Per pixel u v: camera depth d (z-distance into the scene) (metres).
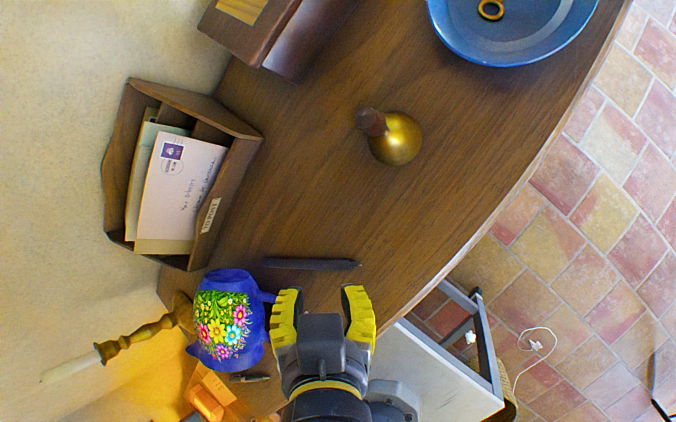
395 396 0.428
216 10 0.207
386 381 0.476
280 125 0.285
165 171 0.251
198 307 0.260
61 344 0.339
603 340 0.654
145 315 0.572
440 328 1.010
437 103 0.206
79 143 0.226
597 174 0.653
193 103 0.258
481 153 0.195
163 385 0.769
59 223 0.250
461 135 0.201
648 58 0.456
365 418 0.087
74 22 0.143
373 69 0.228
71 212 0.261
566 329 0.743
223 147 0.278
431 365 0.433
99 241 0.331
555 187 0.742
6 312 0.203
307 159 0.274
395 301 0.248
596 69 0.135
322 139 0.263
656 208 0.526
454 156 0.206
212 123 0.247
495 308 0.891
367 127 0.143
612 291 0.639
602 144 0.628
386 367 0.480
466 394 0.402
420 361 0.443
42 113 0.166
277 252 0.311
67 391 0.409
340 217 0.265
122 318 0.491
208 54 0.302
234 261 0.352
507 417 0.662
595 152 0.647
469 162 0.201
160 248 0.314
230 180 0.298
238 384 0.411
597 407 0.638
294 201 0.289
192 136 0.254
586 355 0.691
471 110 0.194
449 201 0.213
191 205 0.302
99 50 0.183
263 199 0.310
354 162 0.250
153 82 0.242
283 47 0.207
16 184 0.172
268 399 0.375
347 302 0.187
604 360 0.644
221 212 0.325
